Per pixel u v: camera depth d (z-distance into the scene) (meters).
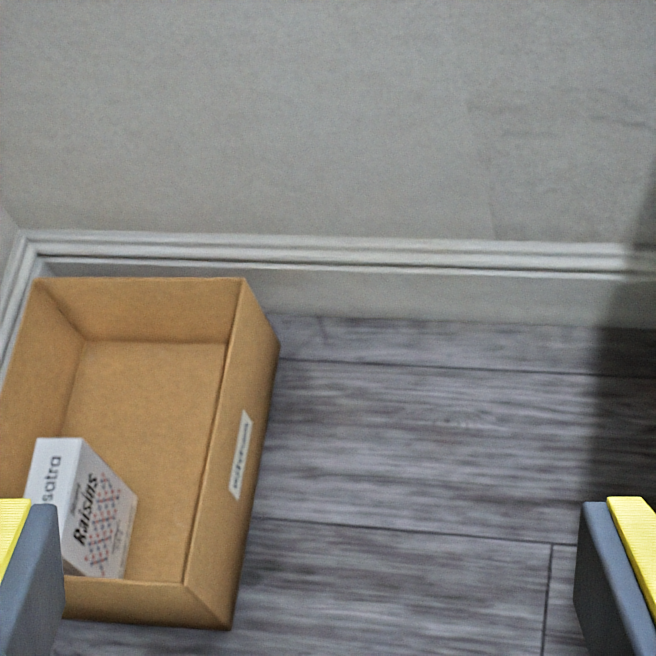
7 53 1.196
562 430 1.376
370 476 1.398
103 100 1.236
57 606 0.097
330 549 1.367
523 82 1.109
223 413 1.316
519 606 1.293
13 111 1.277
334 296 1.464
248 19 1.097
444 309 1.447
